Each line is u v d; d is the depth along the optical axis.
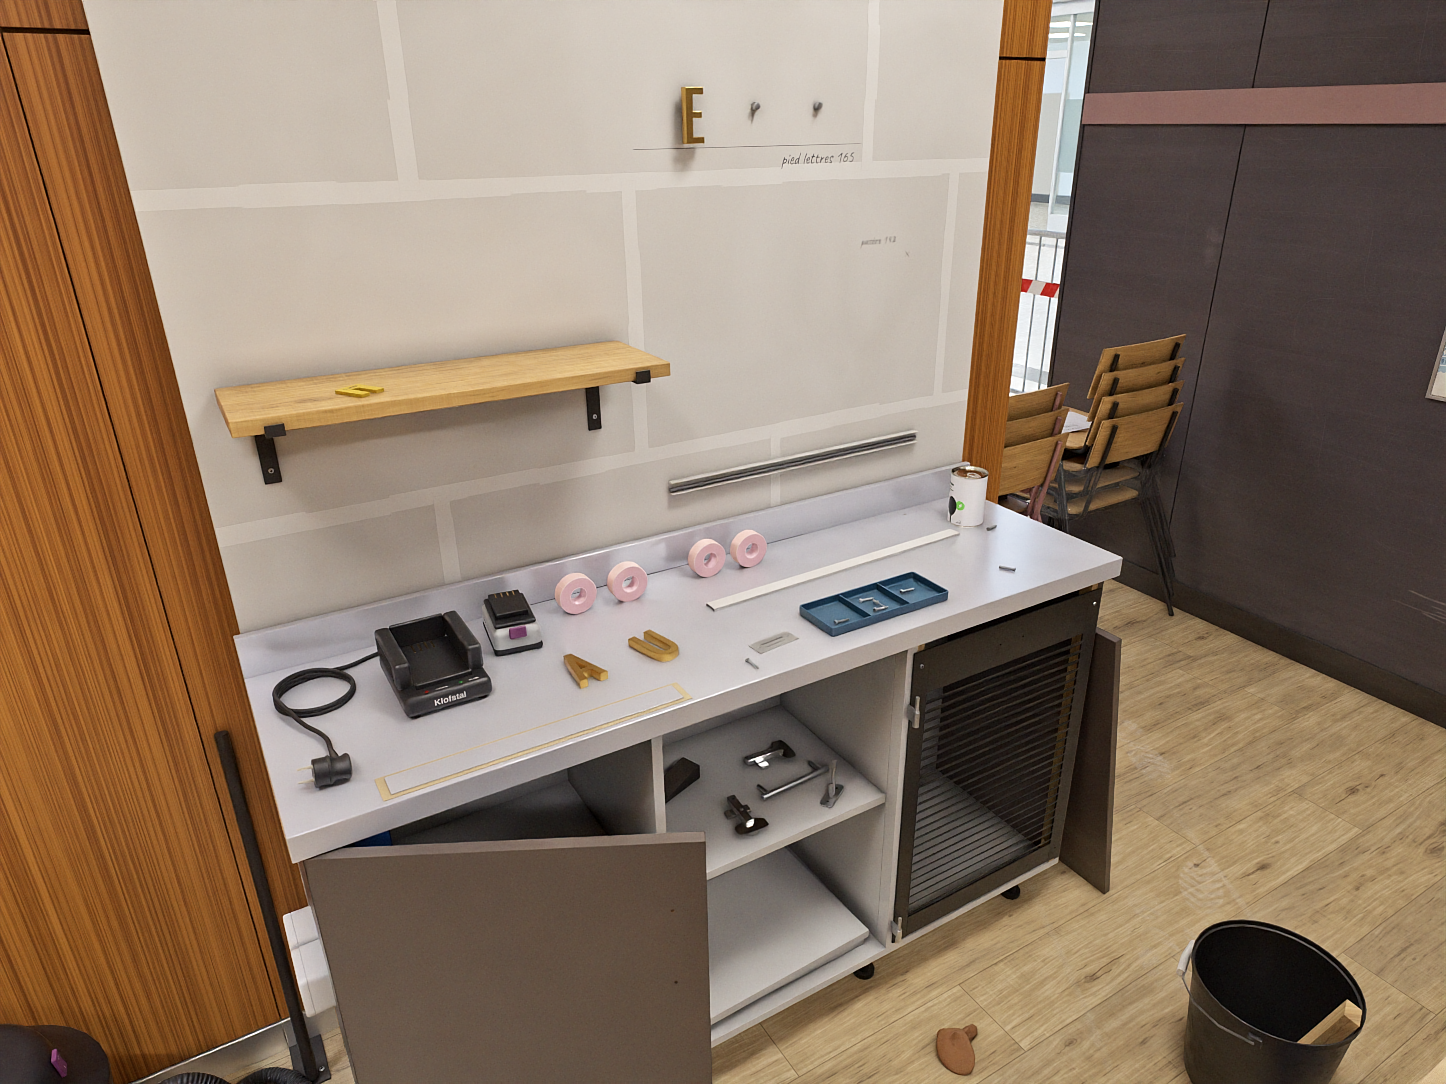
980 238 1.993
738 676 1.492
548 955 1.277
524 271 1.524
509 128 1.438
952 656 1.743
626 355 1.530
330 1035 1.949
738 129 1.630
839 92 1.706
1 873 1.531
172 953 1.728
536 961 1.280
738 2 1.554
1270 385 3.118
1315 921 2.199
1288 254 2.979
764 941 1.939
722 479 1.852
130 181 1.223
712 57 1.563
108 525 1.440
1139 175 3.352
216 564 1.539
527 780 1.320
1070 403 3.826
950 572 1.825
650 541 1.806
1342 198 2.813
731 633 1.617
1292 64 2.850
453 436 1.557
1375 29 2.648
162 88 1.208
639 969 1.296
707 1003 1.329
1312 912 2.224
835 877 2.080
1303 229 2.925
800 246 1.774
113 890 1.633
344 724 1.383
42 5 1.204
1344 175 2.795
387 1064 1.342
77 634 1.469
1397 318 2.759
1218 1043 1.726
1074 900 2.265
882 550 1.907
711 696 1.443
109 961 1.673
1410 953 2.113
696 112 1.554
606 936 1.269
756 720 2.067
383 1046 1.328
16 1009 1.618
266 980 1.846
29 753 1.492
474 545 1.641
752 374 1.816
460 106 1.393
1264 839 2.449
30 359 1.321
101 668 1.504
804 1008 1.997
